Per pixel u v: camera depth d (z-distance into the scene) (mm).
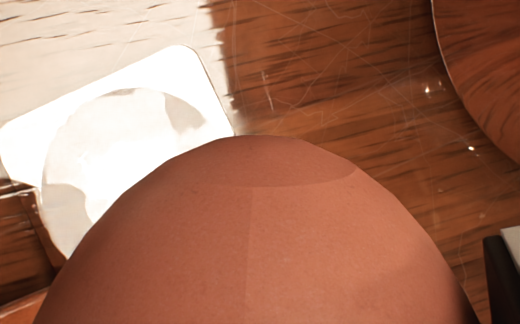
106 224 98
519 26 212
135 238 93
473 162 253
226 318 86
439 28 242
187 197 94
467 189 252
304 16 240
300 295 87
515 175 257
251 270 88
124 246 93
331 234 91
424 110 249
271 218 91
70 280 97
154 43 227
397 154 246
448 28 238
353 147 242
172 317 87
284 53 238
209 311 86
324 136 240
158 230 92
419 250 97
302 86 239
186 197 94
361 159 243
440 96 251
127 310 89
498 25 219
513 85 223
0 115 215
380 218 95
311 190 94
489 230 254
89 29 223
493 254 98
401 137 247
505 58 221
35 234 217
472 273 252
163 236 91
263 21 236
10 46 217
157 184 98
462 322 96
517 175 257
